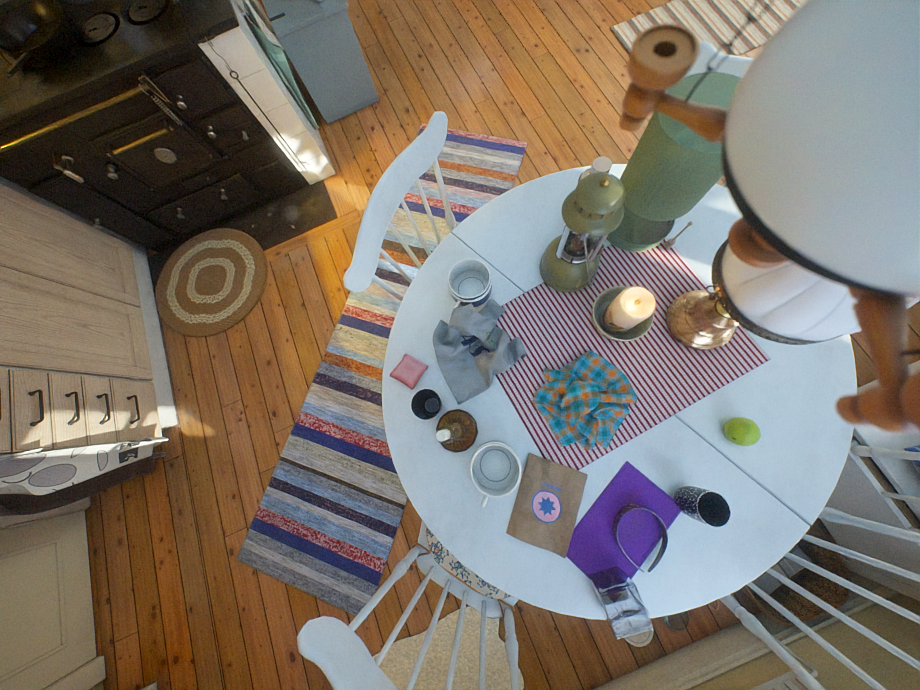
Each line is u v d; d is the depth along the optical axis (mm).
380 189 830
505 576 746
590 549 739
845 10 202
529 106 1991
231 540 1548
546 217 959
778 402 776
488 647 1333
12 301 1257
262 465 1620
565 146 1895
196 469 1650
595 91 1968
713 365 809
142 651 1472
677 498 714
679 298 830
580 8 2140
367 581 1440
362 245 815
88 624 1491
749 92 251
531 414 825
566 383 805
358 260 807
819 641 715
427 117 2052
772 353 804
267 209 2001
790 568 1247
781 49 233
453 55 2156
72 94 1233
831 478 728
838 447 742
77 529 1589
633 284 881
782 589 1274
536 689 1292
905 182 187
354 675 619
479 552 763
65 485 1207
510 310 898
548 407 803
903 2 181
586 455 788
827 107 203
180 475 1651
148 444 1505
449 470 814
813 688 658
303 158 1842
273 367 1743
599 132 1894
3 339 1186
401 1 2330
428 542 1038
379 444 1580
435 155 940
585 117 1929
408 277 1088
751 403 781
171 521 1599
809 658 1072
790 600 1225
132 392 1525
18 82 1259
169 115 1351
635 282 882
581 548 742
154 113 1393
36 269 1378
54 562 1474
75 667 1404
